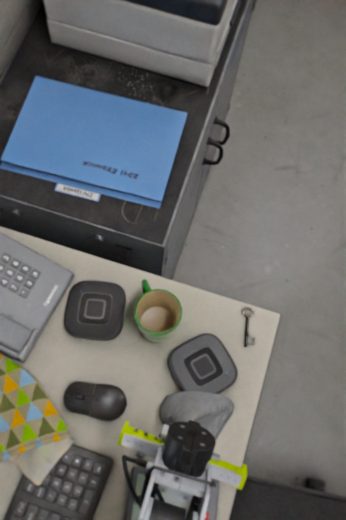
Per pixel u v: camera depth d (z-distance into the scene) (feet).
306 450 5.630
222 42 3.947
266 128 6.903
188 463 2.234
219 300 3.591
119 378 3.393
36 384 3.325
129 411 3.330
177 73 3.990
